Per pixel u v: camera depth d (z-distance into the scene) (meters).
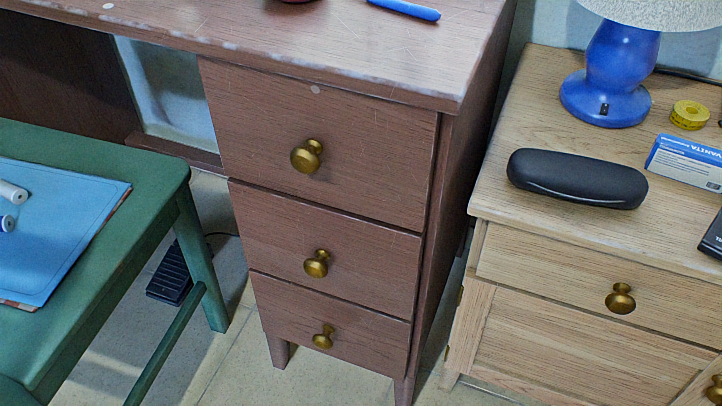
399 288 0.744
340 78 0.522
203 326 1.200
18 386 0.635
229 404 1.087
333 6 0.593
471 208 0.679
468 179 0.910
